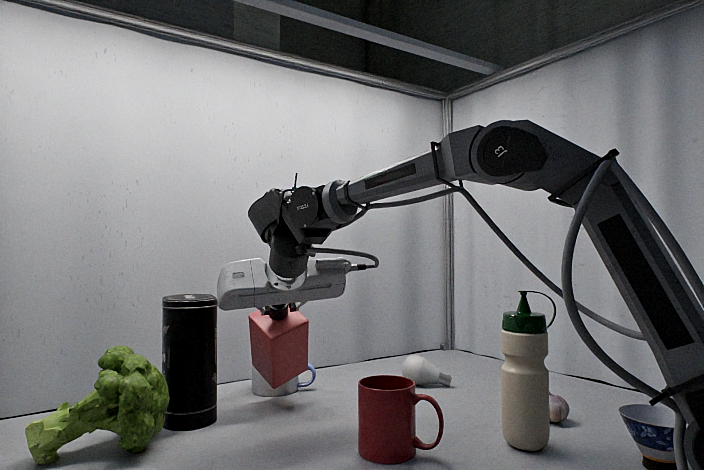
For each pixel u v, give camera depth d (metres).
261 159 1.109
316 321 1.176
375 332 1.275
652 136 0.957
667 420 0.653
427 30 1.762
